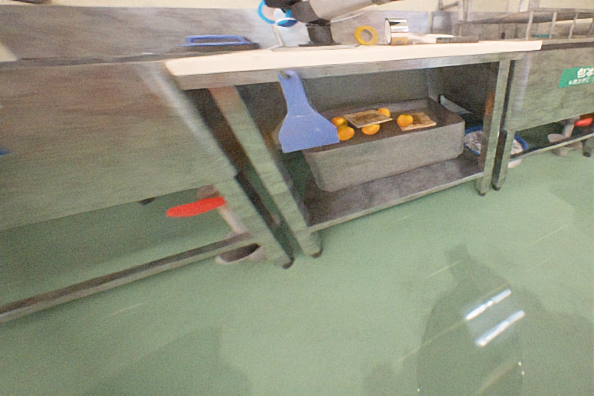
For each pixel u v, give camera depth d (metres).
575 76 0.636
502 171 0.734
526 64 0.541
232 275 0.534
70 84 0.253
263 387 0.358
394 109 0.943
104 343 0.419
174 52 0.691
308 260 0.564
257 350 0.401
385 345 0.401
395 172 0.681
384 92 1.112
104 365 0.389
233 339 0.417
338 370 0.373
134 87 0.275
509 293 0.475
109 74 0.261
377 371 0.370
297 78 0.307
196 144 0.332
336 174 0.575
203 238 0.641
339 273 0.529
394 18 0.547
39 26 0.567
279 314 0.453
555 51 0.555
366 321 0.437
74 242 0.644
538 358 0.378
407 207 0.730
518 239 0.600
